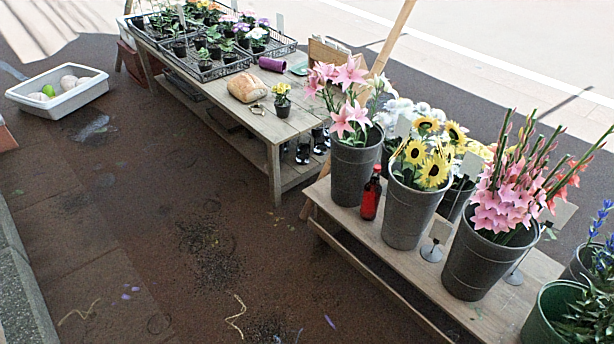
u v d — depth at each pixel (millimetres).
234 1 2528
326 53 1848
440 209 1647
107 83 2899
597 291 948
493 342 1182
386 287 1465
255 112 1823
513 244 1187
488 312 1258
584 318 981
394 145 1863
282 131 1708
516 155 908
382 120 1582
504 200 882
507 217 964
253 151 2183
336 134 1504
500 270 1117
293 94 1963
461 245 1146
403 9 1612
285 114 1770
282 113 1761
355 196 1546
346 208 1599
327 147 2221
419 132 1281
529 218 1027
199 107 2528
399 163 1341
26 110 2652
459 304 1276
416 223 1304
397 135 1485
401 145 1160
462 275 1200
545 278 1595
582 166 958
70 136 2488
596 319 967
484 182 997
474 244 1085
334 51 1798
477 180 1590
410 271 1370
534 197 946
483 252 1076
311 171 2099
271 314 1586
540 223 1406
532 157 831
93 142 2448
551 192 1029
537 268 1632
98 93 2852
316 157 2155
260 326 1546
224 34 2405
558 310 1185
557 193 1017
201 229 1923
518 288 1329
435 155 1114
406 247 1423
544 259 1669
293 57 2302
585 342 952
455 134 1197
